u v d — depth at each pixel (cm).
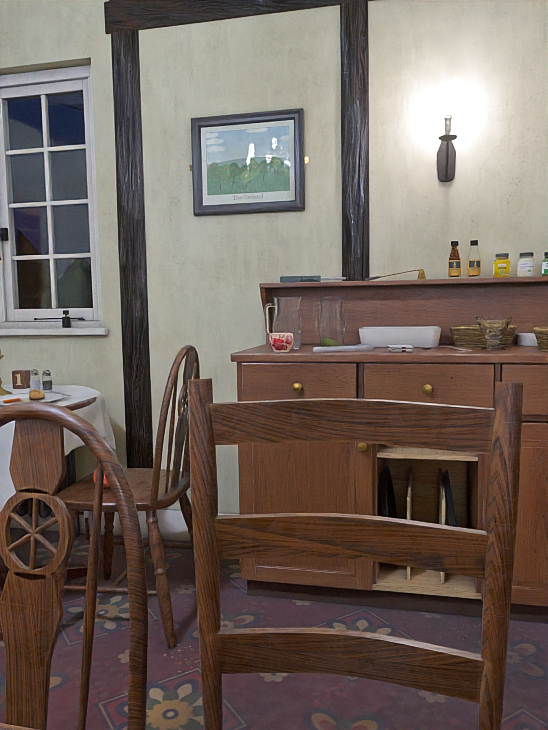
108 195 269.8
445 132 222.2
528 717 156.4
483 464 196.1
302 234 252.1
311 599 219.1
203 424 75.4
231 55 251.3
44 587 84.4
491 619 68.1
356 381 202.9
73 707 163.2
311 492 209.8
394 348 202.5
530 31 225.4
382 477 221.0
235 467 269.1
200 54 254.2
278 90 248.4
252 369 210.2
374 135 241.7
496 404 68.9
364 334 224.9
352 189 244.9
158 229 266.1
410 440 72.3
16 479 86.6
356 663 73.5
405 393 199.2
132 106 262.3
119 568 249.5
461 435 70.3
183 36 255.1
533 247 232.6
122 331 273.8
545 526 193.4
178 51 256.2
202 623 75.1
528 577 196.1
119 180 267.0
